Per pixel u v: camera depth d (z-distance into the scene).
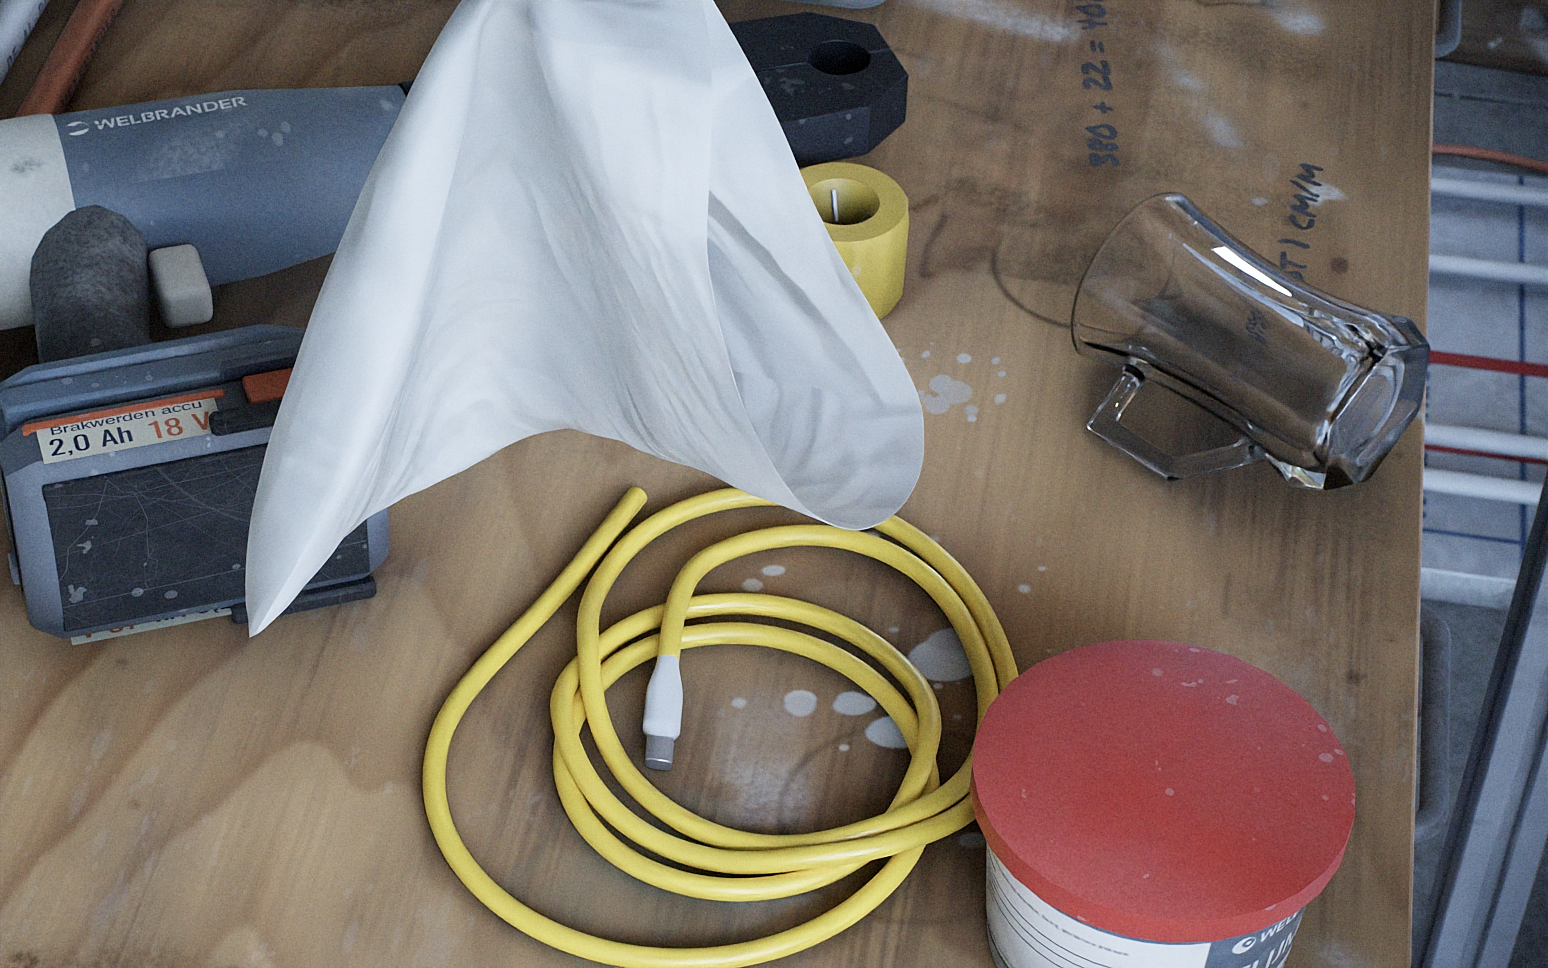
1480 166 2.661
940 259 1.183
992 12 1.298
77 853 0.978
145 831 0.984
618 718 1.016
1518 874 1.663
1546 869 2.108
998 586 1.058
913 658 1.032
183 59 1.280
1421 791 1.141
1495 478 2.283
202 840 0.981
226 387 1.012
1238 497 1.088
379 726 1.015
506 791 0.994
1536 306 2.482
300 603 1.046
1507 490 2.278
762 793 0.992
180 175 1.125
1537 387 2.412
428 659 1.036
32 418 1.011
